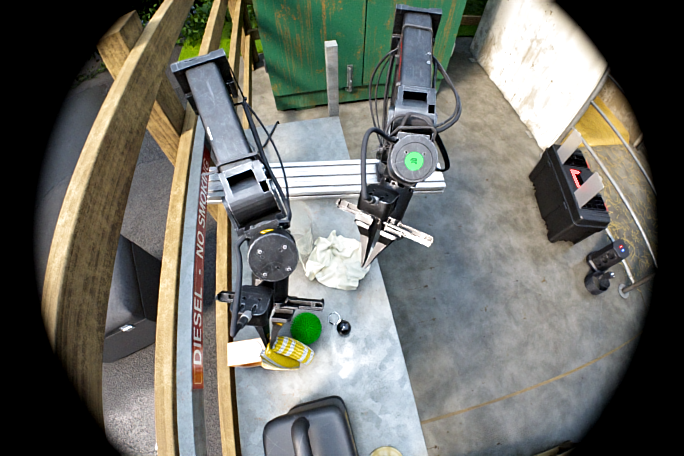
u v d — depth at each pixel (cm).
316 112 215.1
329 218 81.1
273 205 38.0
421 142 34.6
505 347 133.6
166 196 177.3
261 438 55.2
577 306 142.5
